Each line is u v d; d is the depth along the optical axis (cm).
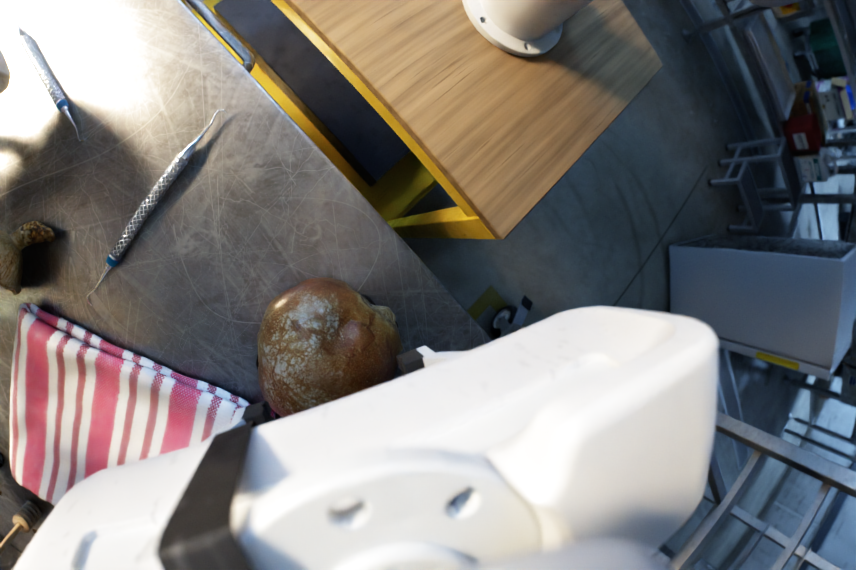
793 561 215.9
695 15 147.6
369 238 25.5
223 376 23.7
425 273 27.1
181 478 7.6
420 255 118.3
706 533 35.7
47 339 17.2
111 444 20.4
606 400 5.4
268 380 20.2
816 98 127.9
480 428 7.8
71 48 16.5
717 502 65.2
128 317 21.1
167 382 20.7
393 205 98.6
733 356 191.3
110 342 20.8
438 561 5.1
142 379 20.0
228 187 22.2
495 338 130.7
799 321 92.3
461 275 123.5
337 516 5.0
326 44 29.8
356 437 8.3
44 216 18.0
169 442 21.9
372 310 22.5
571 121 36.3
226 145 21.7
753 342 113.7
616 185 139.1
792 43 198.5
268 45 73.7
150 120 19.8
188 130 20.7
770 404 233.8
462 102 32.5
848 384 165.1
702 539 35.5
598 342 9.7
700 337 6.4
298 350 19.3
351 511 5.5
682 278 147.5
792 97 133.6
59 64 16.4
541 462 5.3
